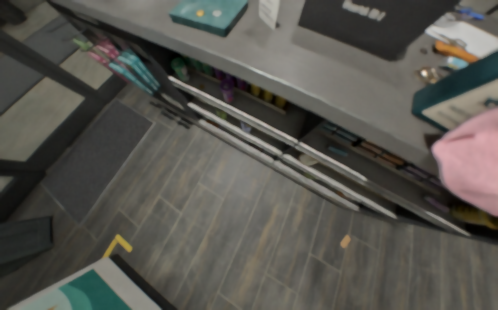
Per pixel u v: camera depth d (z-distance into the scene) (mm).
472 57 242
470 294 777
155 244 904
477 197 190
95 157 1120
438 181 361
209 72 529
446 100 168
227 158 1120
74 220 945
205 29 275
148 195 1017
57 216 955
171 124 1231
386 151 389
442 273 823
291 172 846
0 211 891
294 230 936
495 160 178
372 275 833
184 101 711
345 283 822
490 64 135
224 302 796
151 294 772
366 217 957
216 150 1144
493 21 321
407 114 209
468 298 770
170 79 555
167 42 306
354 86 229
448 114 176
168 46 318
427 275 822
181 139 1179
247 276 844
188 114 943
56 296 518
